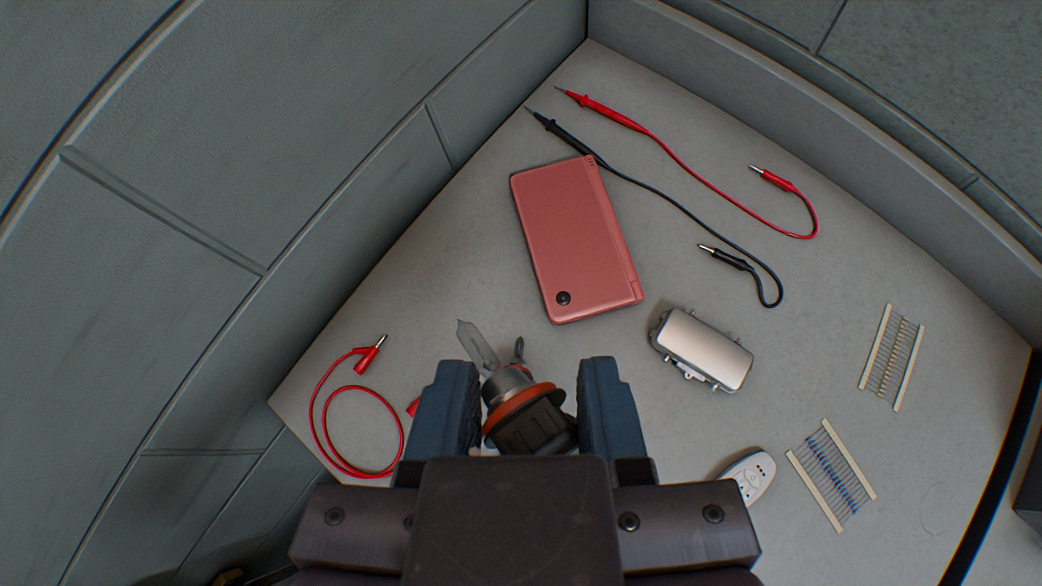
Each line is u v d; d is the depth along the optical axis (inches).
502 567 2.29
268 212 12.53
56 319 8.01
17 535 8.70
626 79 20.42
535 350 17.06
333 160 13.58
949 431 14.21
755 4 14.70
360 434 16.66
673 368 16.36
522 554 2.36
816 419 15.18
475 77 16.93
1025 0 7.39
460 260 18.41
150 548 15.46
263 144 10.98
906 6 10.56
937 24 10.18
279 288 14.87
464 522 2.55
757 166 18.49
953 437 14.10
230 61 8.74
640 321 17.01
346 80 12.01
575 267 16.99
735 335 16.48
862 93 14.37
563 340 17.07
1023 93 9.31
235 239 11.99
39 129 5.87
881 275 16.50
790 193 17.97
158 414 12.64
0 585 8.34
